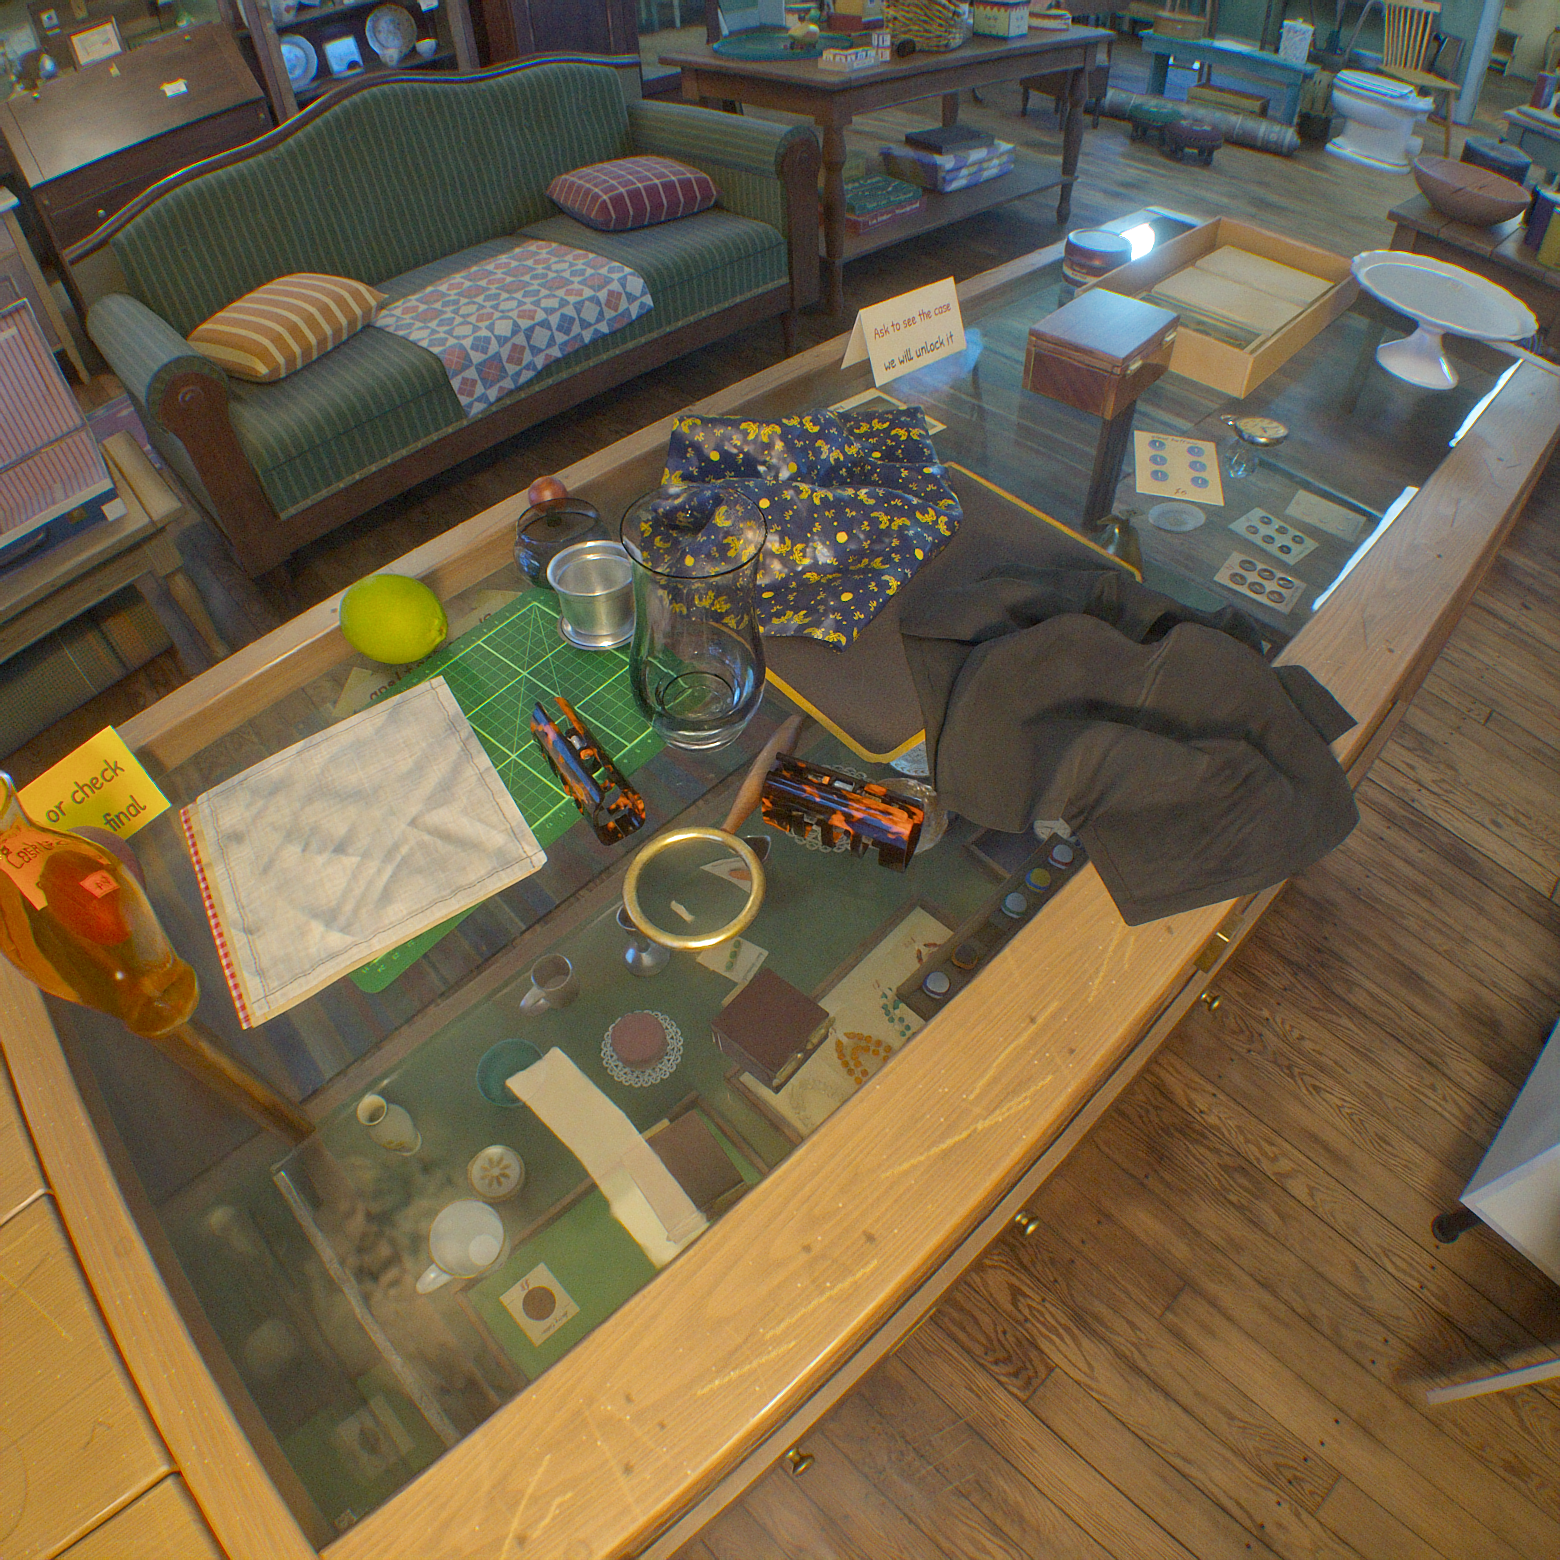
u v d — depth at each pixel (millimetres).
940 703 560
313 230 2115
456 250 2403
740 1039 678
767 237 2364
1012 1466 1023
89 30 2599
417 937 487
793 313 2625
